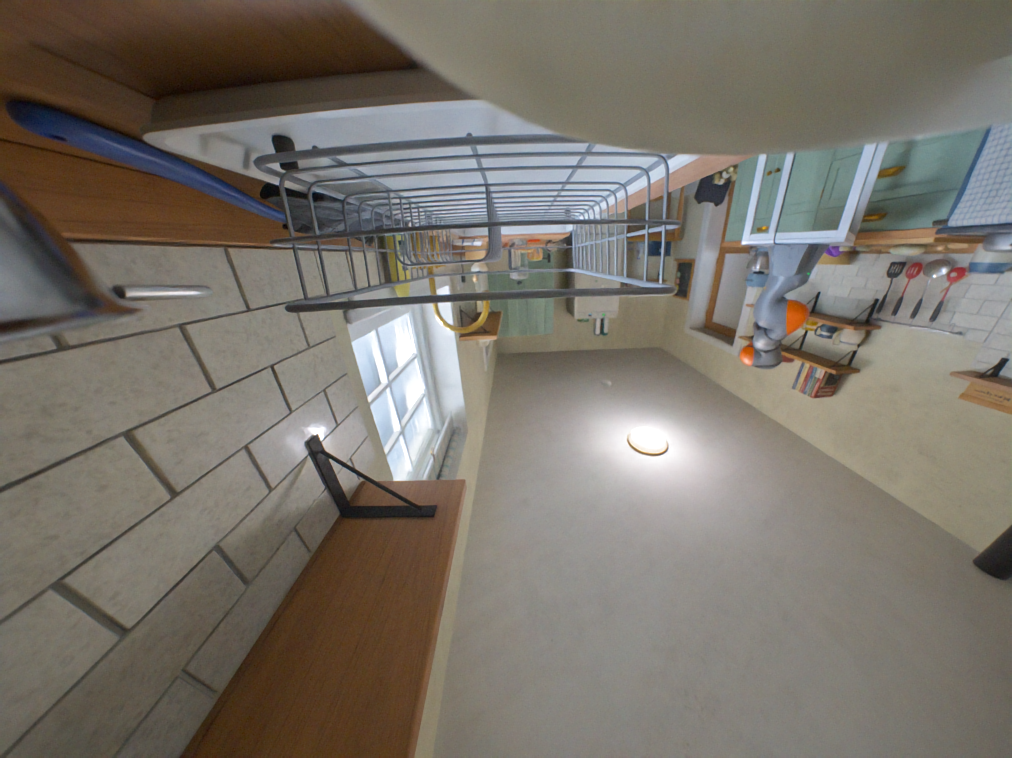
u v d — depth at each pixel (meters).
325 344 0.437
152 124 0.115
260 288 0.316
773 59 0.054
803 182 1.492
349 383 0.500
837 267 1.768
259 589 0.288
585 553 1.352
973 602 0.982
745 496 1.609
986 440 1.144
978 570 1.087
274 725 0.224
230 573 0.258
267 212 0.255
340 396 0.471
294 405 0.365
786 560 1.229
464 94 0.118
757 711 0.787
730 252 3.025
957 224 0.839
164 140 0.124
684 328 3.746
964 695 0.757
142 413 0.201
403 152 0.212
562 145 0.215
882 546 1.239
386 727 0.226
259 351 0.314
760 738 0.734
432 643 0.290
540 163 0.257
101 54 0.092
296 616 0.309
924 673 0.817
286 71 0.115
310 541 0.373
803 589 1.105
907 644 0.892
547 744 0.757
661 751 0.730
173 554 0.213
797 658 0.897
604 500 1.667
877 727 0.724
